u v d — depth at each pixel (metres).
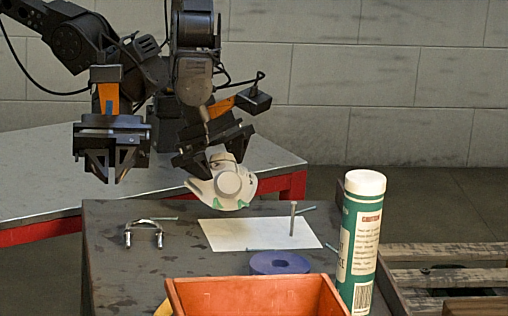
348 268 2.065
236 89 4.641
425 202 4.562
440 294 3.796
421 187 4.674
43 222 2.518
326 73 4.663
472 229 4.395
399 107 4.745
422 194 4.621
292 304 1.978
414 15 4.629
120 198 2.591
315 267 2.310
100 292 2.180
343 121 4.736
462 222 4.438
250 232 2.415
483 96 4.772
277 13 4.561
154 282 2.223
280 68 4.634
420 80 4.719
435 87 4.736
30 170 2.679
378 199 2.028
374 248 2.060
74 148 2.037
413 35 4.654
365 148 4.785
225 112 2.353
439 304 3.625
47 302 3.775
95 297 2.164
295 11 4.567
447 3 4.629
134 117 2.019
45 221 2.521
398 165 4.826
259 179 2.763
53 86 4.551
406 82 4.714
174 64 2.299
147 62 2.023
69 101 4.577
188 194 2.677
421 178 4.745
